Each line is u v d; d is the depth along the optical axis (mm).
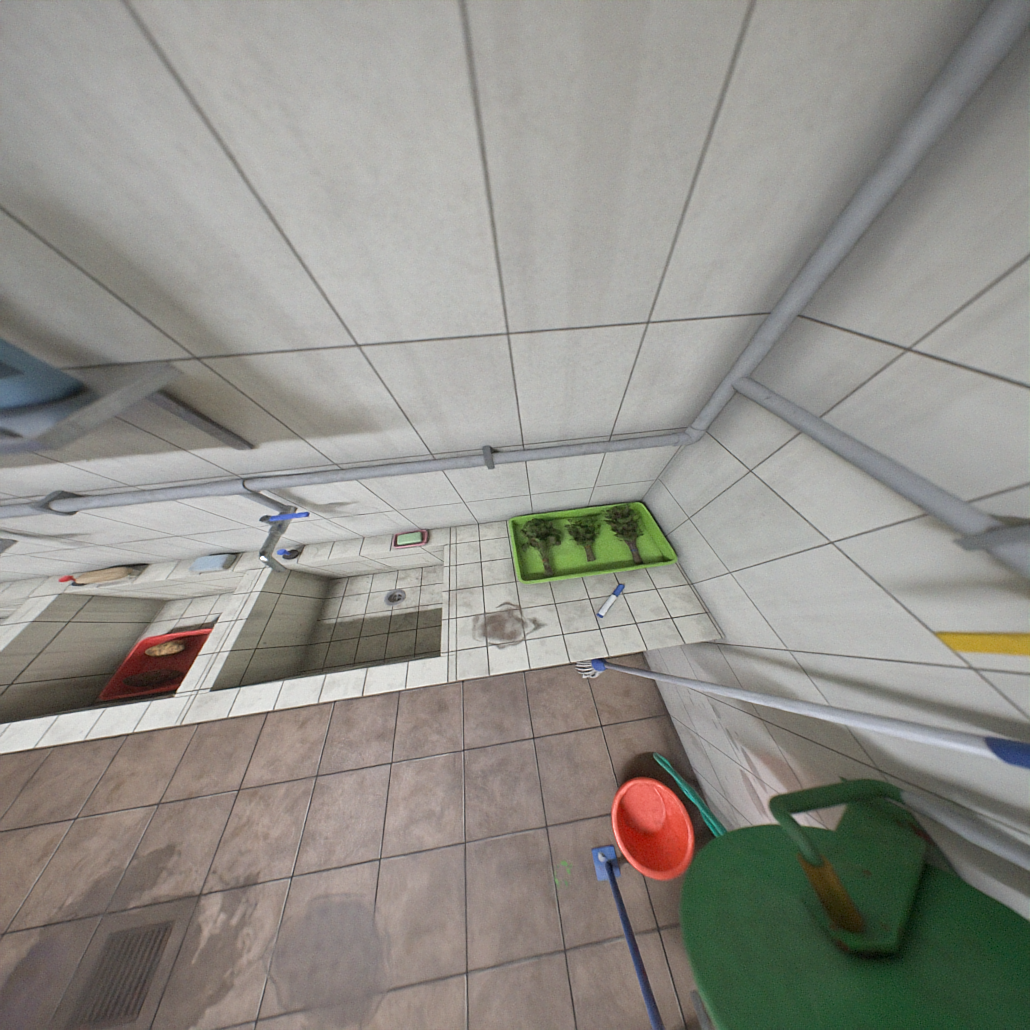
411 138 205
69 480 479
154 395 349
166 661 869
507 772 1031
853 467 338
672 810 923
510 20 171
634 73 193
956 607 279
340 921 824
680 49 187
